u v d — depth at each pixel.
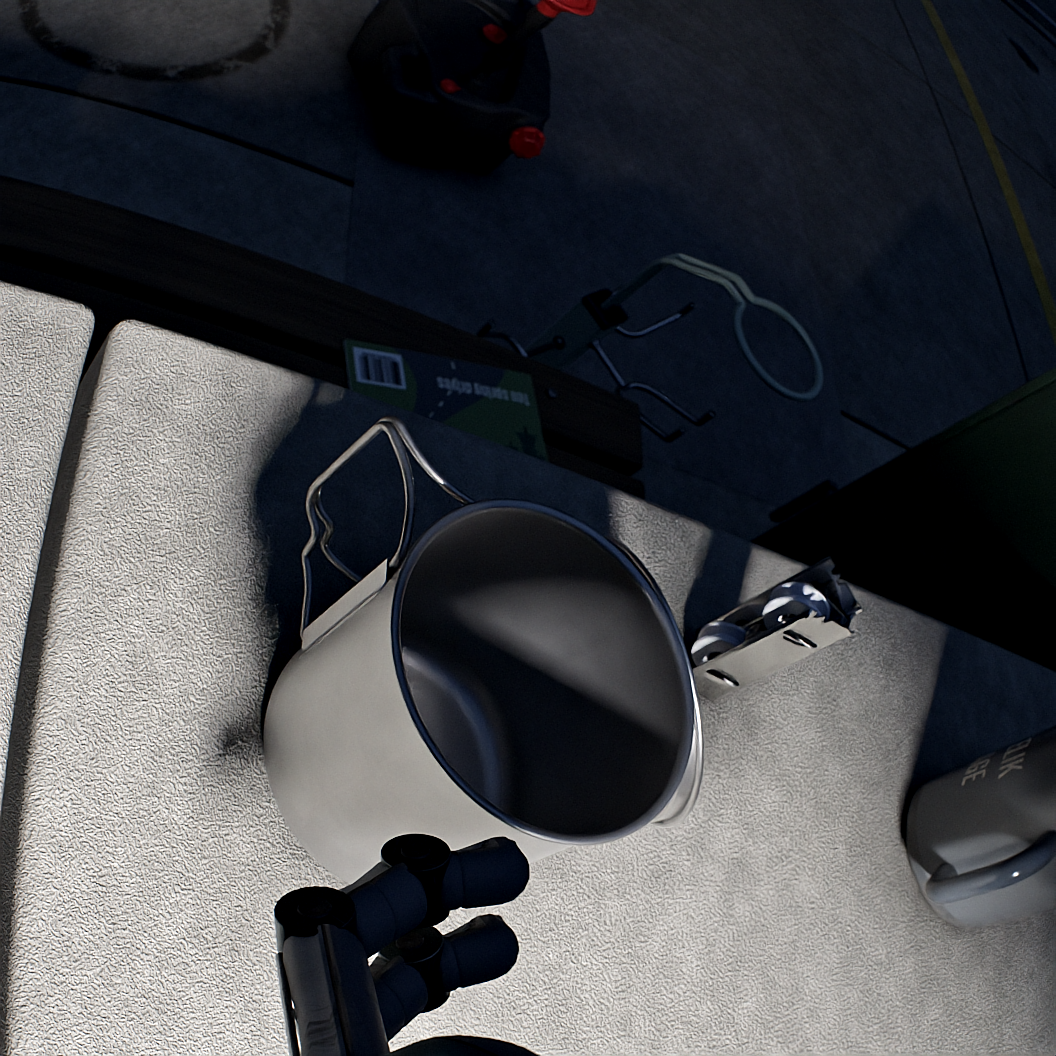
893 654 0.610
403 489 0.447
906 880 0.560
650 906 0.458
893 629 0.617
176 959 0.339
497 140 1.877
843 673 0.578
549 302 1.963
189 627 0.375
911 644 0.623
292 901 0.237
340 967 0.220
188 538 0.384
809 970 0.501
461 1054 0.183
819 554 1.430
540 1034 0.410
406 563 0.317
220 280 1.008
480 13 1.893
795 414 2.303
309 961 0.224
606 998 0.432
